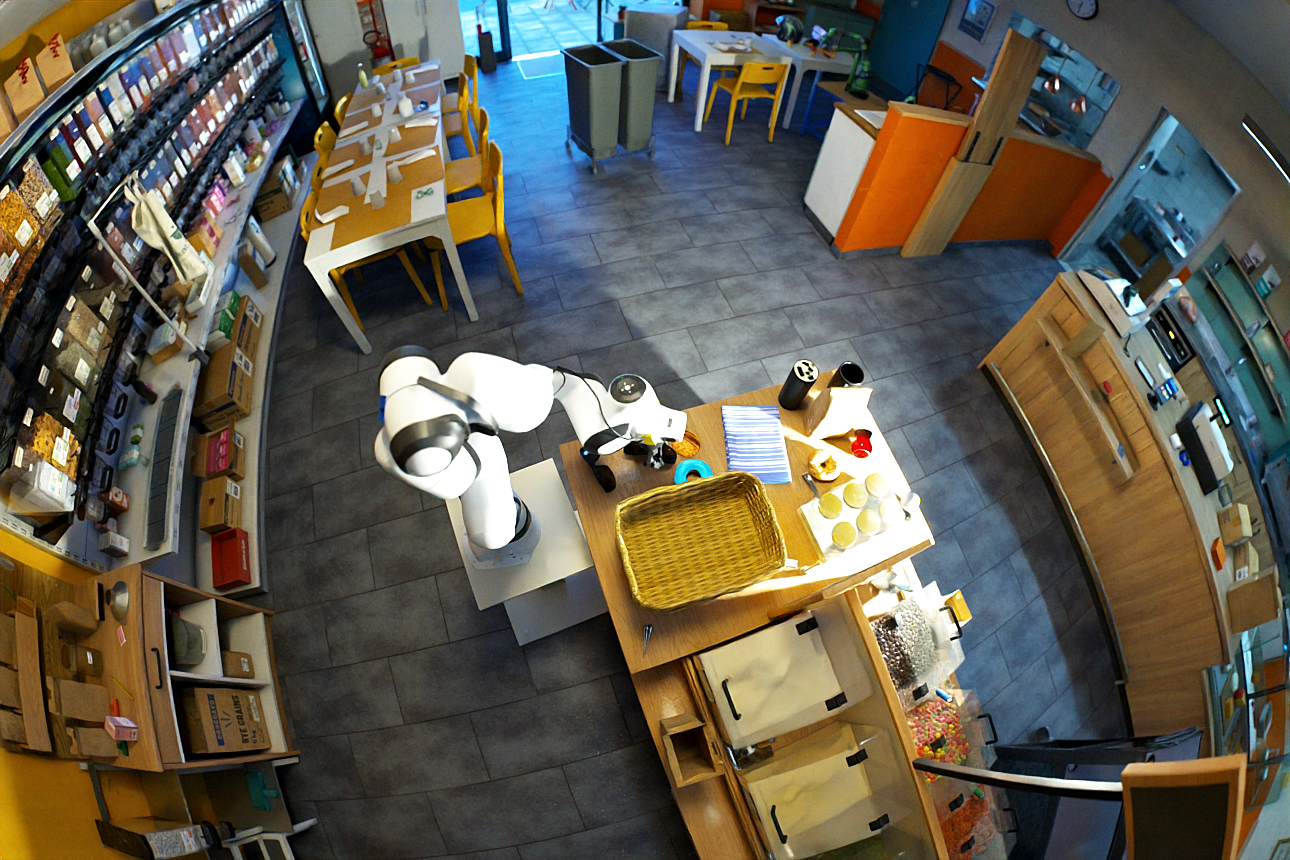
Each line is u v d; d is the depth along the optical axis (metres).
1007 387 2.293
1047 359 1.997
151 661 0.843
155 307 1.173
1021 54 1.465
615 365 2.386
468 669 1.715
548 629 1.804
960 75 3.404
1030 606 1.900
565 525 1.290
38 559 0.645
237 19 1.421
